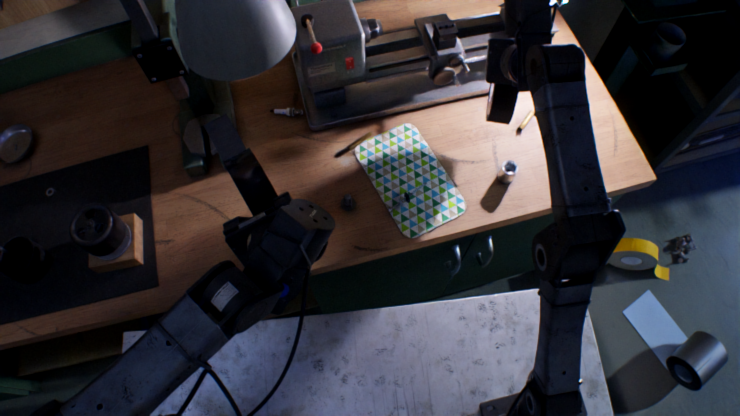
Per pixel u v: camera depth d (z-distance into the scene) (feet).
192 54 1.777
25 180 3.346
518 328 2.910
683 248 5.787
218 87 3.534
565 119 1.876
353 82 3.391
